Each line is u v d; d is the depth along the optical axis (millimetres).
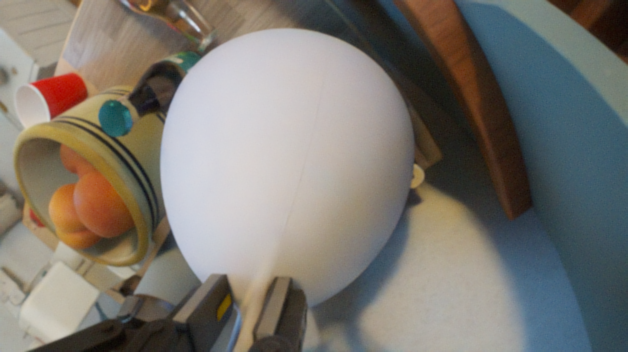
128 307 257
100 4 304
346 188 109
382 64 251
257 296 102
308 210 106
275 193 109
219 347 429
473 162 257
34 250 803
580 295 55
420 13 115
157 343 74
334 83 122
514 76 85
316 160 109
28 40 779
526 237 148
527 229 150
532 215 151
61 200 311
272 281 108
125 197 255
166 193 159
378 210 116
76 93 368
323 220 107
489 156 143
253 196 111
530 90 75
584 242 52
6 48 737
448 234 238
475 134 152
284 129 114
